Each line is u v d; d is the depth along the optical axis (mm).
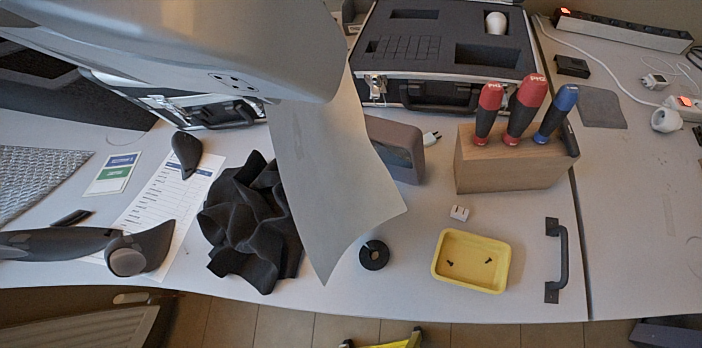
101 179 418
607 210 409
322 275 289
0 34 103
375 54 413
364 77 396
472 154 306
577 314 347
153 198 405
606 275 368
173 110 387
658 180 435
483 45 428
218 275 330
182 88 114
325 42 90
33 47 108
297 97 110
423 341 984
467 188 391
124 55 83
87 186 413
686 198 423
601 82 532
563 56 533
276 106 180
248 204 381
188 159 413
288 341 963
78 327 681
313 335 978
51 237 335
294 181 226
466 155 306
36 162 427
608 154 453
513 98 423
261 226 325
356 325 1000
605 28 577
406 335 991
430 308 350
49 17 52
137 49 55
